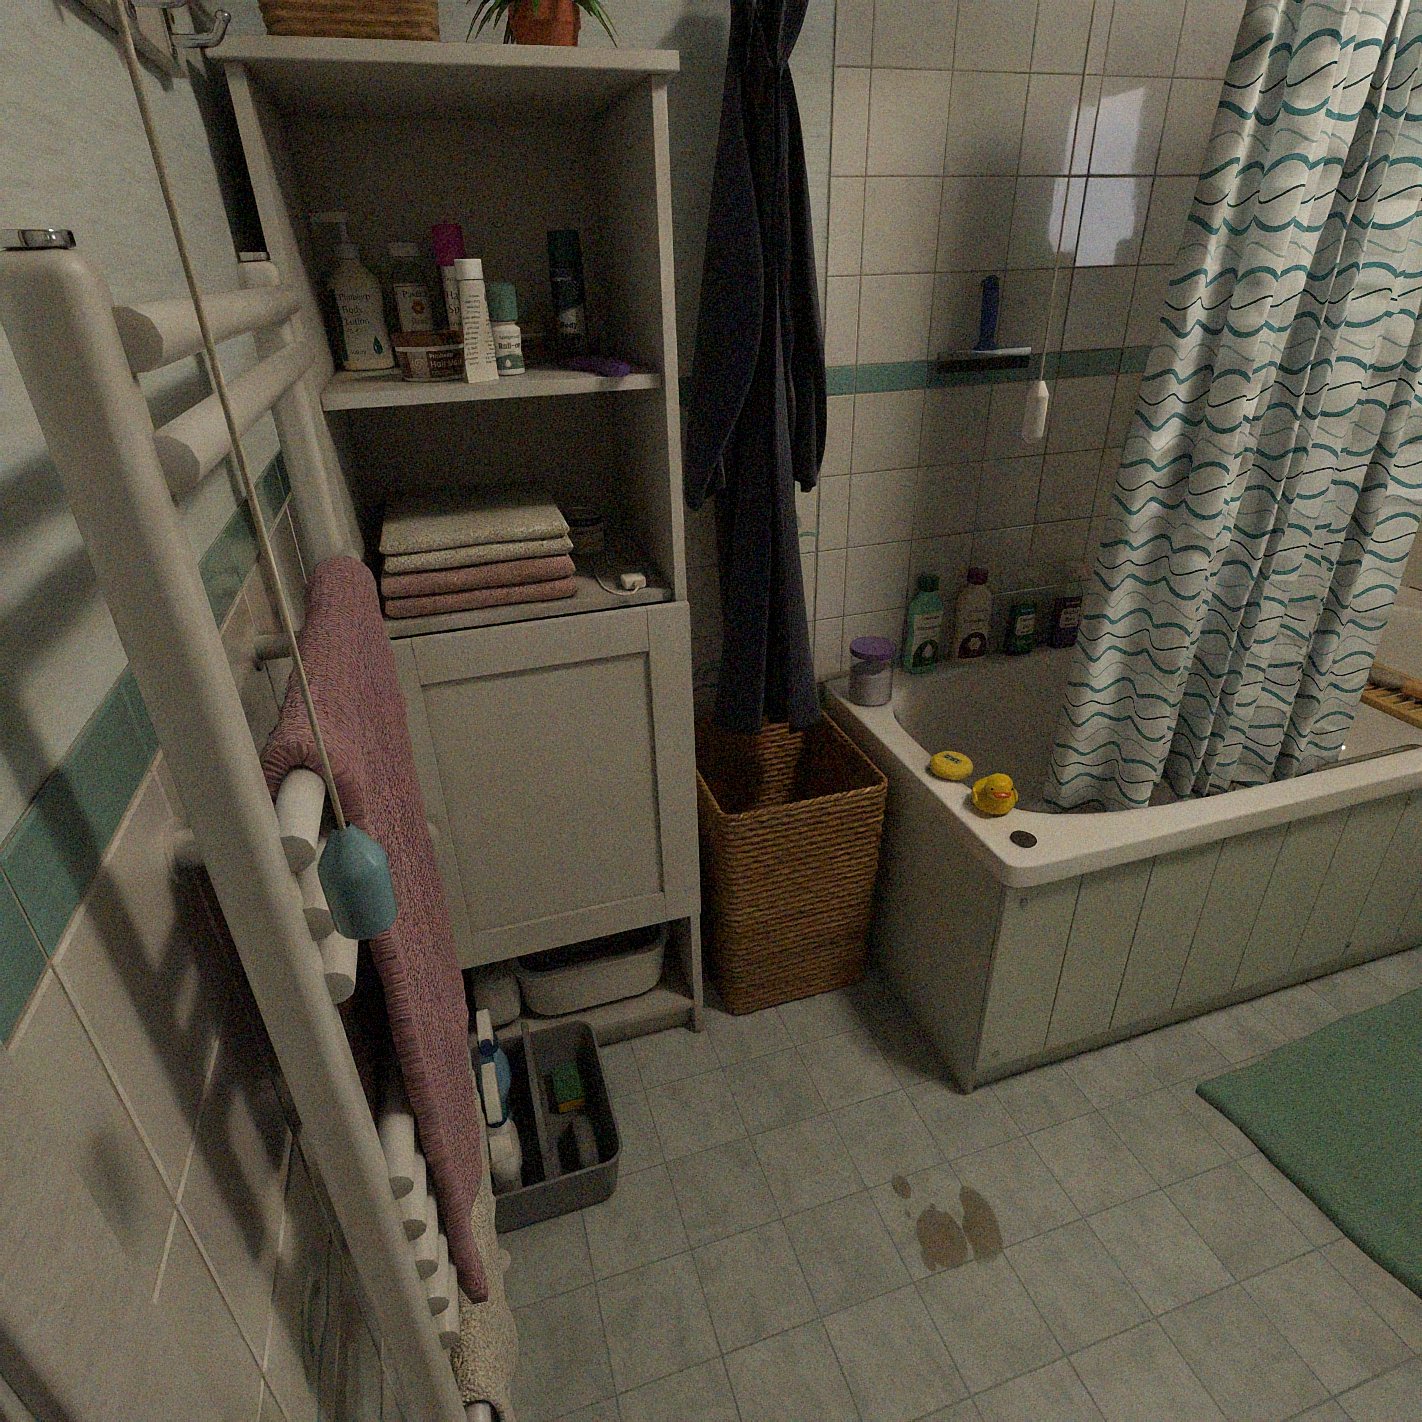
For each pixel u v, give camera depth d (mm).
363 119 1185
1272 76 1033
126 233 573
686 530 1620
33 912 316
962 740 1952
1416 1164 1388
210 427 342
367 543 1296
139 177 624
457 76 947
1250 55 991
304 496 741
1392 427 1257
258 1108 526
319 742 292
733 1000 1690
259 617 745
